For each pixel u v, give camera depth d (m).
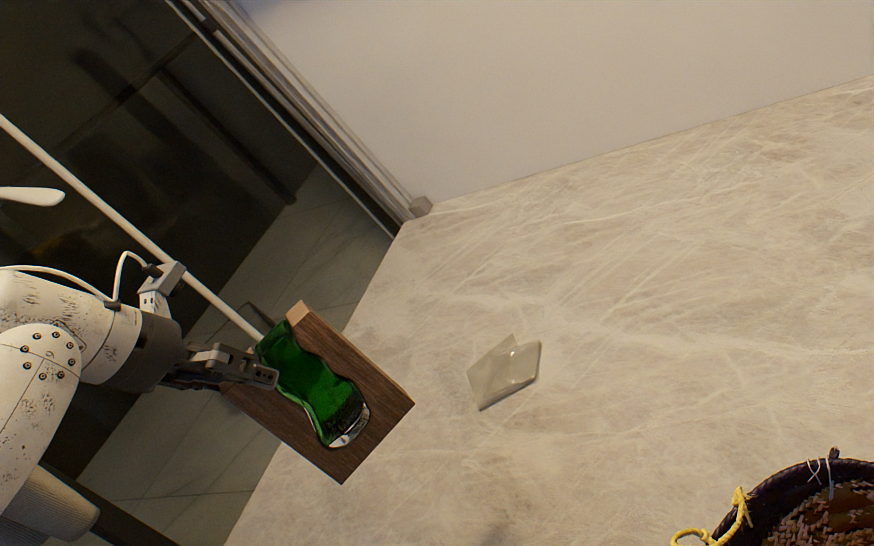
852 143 1.369
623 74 1.595
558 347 1.322
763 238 1.290
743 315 1.182
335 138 1.805
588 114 1.677
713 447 1.030
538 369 1.303
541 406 1.235
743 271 1.254
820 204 1.289
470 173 1.851
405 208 1.906
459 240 1.747
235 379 0.824
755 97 1.575
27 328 0.633
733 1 1.447
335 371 0.915
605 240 1.491
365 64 1.693
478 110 1.722
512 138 1.758
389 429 0.963
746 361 1.113
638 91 1.615
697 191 1.473
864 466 0.715
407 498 1.219
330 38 1.664
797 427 0.995
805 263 1.204
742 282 1.236
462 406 1.321
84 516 1.314
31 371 0.611
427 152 1.831
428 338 1.517
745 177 1.438
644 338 1.243
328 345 0.907
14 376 0.600
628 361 1.221
